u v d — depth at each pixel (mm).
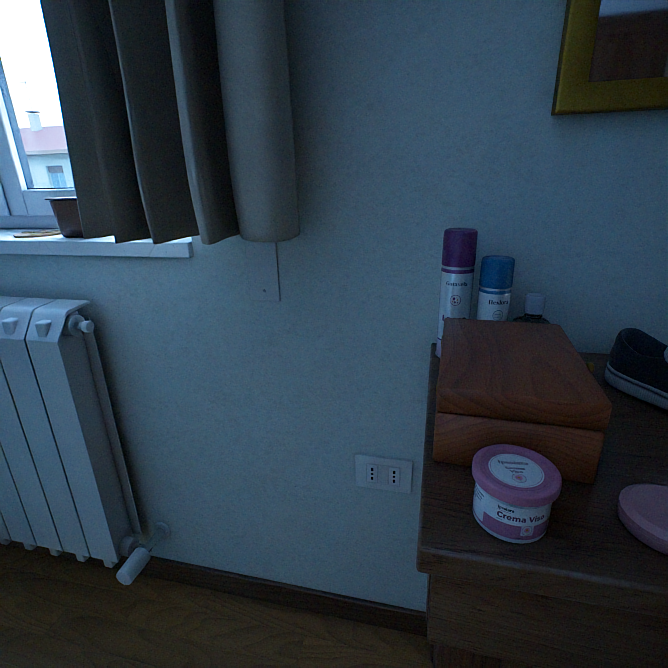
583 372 429
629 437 467
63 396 851
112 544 983
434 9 585
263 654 973
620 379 558
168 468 1021
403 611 990
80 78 619
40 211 1029
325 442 885
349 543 968
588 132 593
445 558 333
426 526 356
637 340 575
